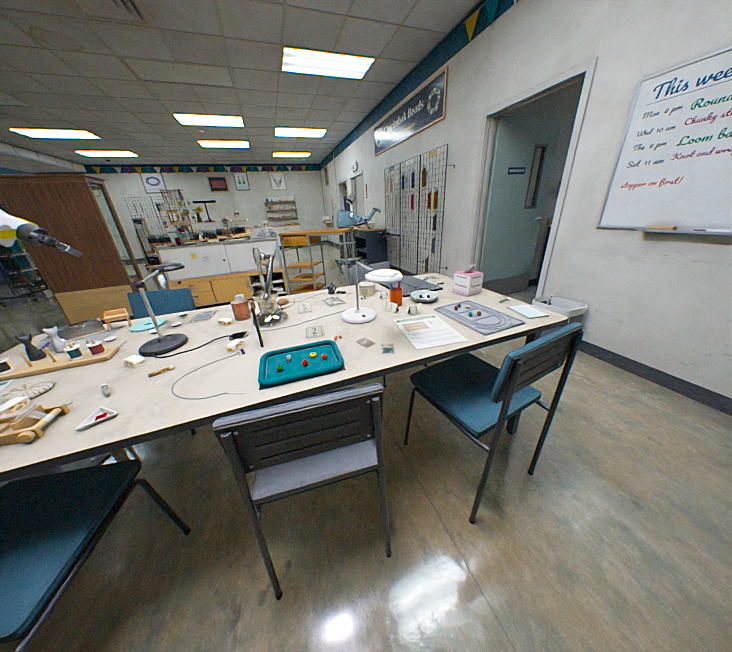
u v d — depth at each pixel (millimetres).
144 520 1108
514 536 978
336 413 603
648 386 1690
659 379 1692
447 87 2985
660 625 756
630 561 892
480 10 2420
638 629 752
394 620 797
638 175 1605
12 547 647
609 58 1642
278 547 990
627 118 1614
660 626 755
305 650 752
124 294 3278
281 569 928
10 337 3133
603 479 1154
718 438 1309
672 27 1385
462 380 1154
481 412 971
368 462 808
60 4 2151
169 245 3229
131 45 2694
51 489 785
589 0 1682
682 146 1419
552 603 810
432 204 3652
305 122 5296
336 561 940
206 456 1390
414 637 763
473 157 2812
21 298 4938
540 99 2801
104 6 2194
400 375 1960
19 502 754
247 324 1229
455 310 1228
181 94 3798
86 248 2995
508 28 2206
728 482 1112
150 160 7645
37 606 551
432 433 1443
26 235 941
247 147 6900
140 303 1639
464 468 1241
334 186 8389
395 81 3827
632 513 1025
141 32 2522
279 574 915
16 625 520
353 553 959
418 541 981
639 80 1524
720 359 1436
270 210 9609
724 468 1168
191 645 774
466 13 2545
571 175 1960
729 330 1389
